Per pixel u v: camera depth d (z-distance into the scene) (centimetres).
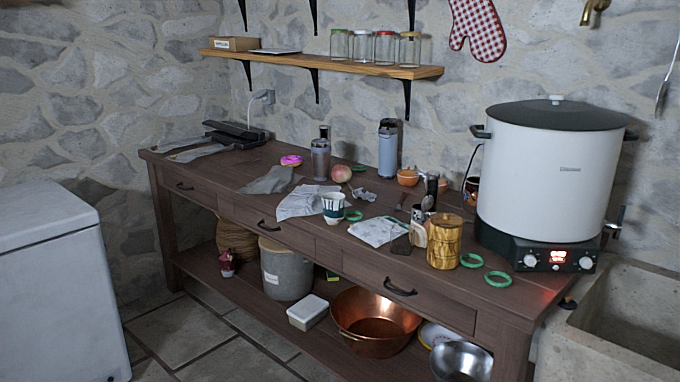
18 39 194.9
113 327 189.9
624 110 139.7
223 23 261.7
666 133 134.1
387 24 188.4
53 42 204.2
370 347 179.0
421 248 142.5
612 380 108.6
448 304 131.6
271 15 234.1
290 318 203.7
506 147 125.2
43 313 168.5
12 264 157.1
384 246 143.7
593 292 138.1
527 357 123.6
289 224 167.3
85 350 183.7
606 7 135.4
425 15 175.7
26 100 202.3
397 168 205.5
